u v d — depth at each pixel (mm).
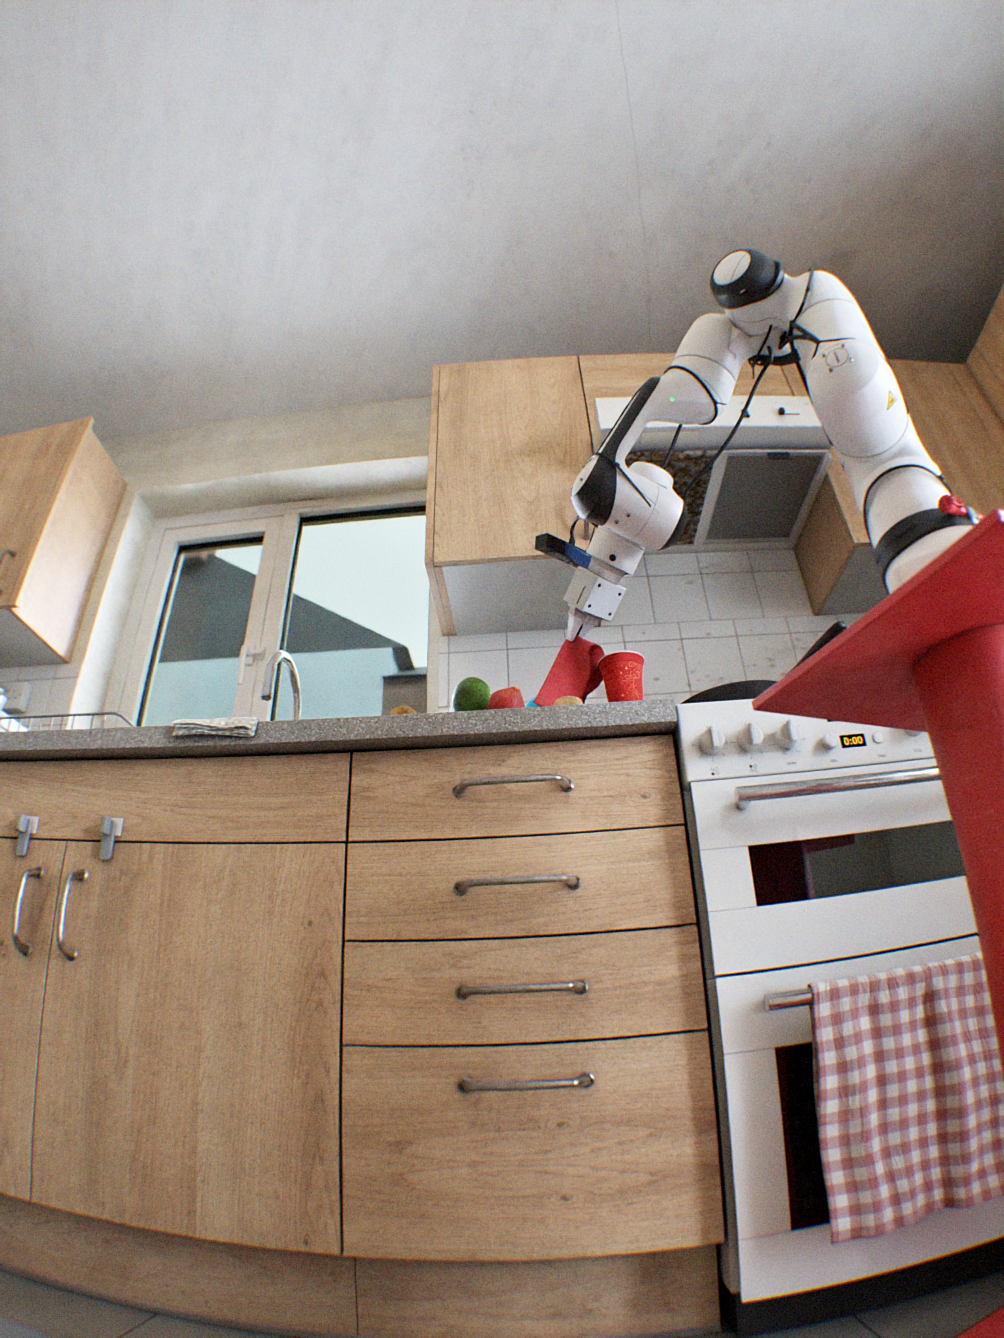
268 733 1038
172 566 2241
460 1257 711
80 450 1872
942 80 1292
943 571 506
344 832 997
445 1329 707
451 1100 812
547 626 1806
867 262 1824
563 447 1704
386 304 1974
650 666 1753
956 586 525
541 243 1816
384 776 1036
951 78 1282
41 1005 873
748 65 1339
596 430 1604
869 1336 580
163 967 904
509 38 1301
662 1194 738
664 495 1015
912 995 751
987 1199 613
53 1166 755
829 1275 639
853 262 1829
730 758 993
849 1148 668
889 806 933
